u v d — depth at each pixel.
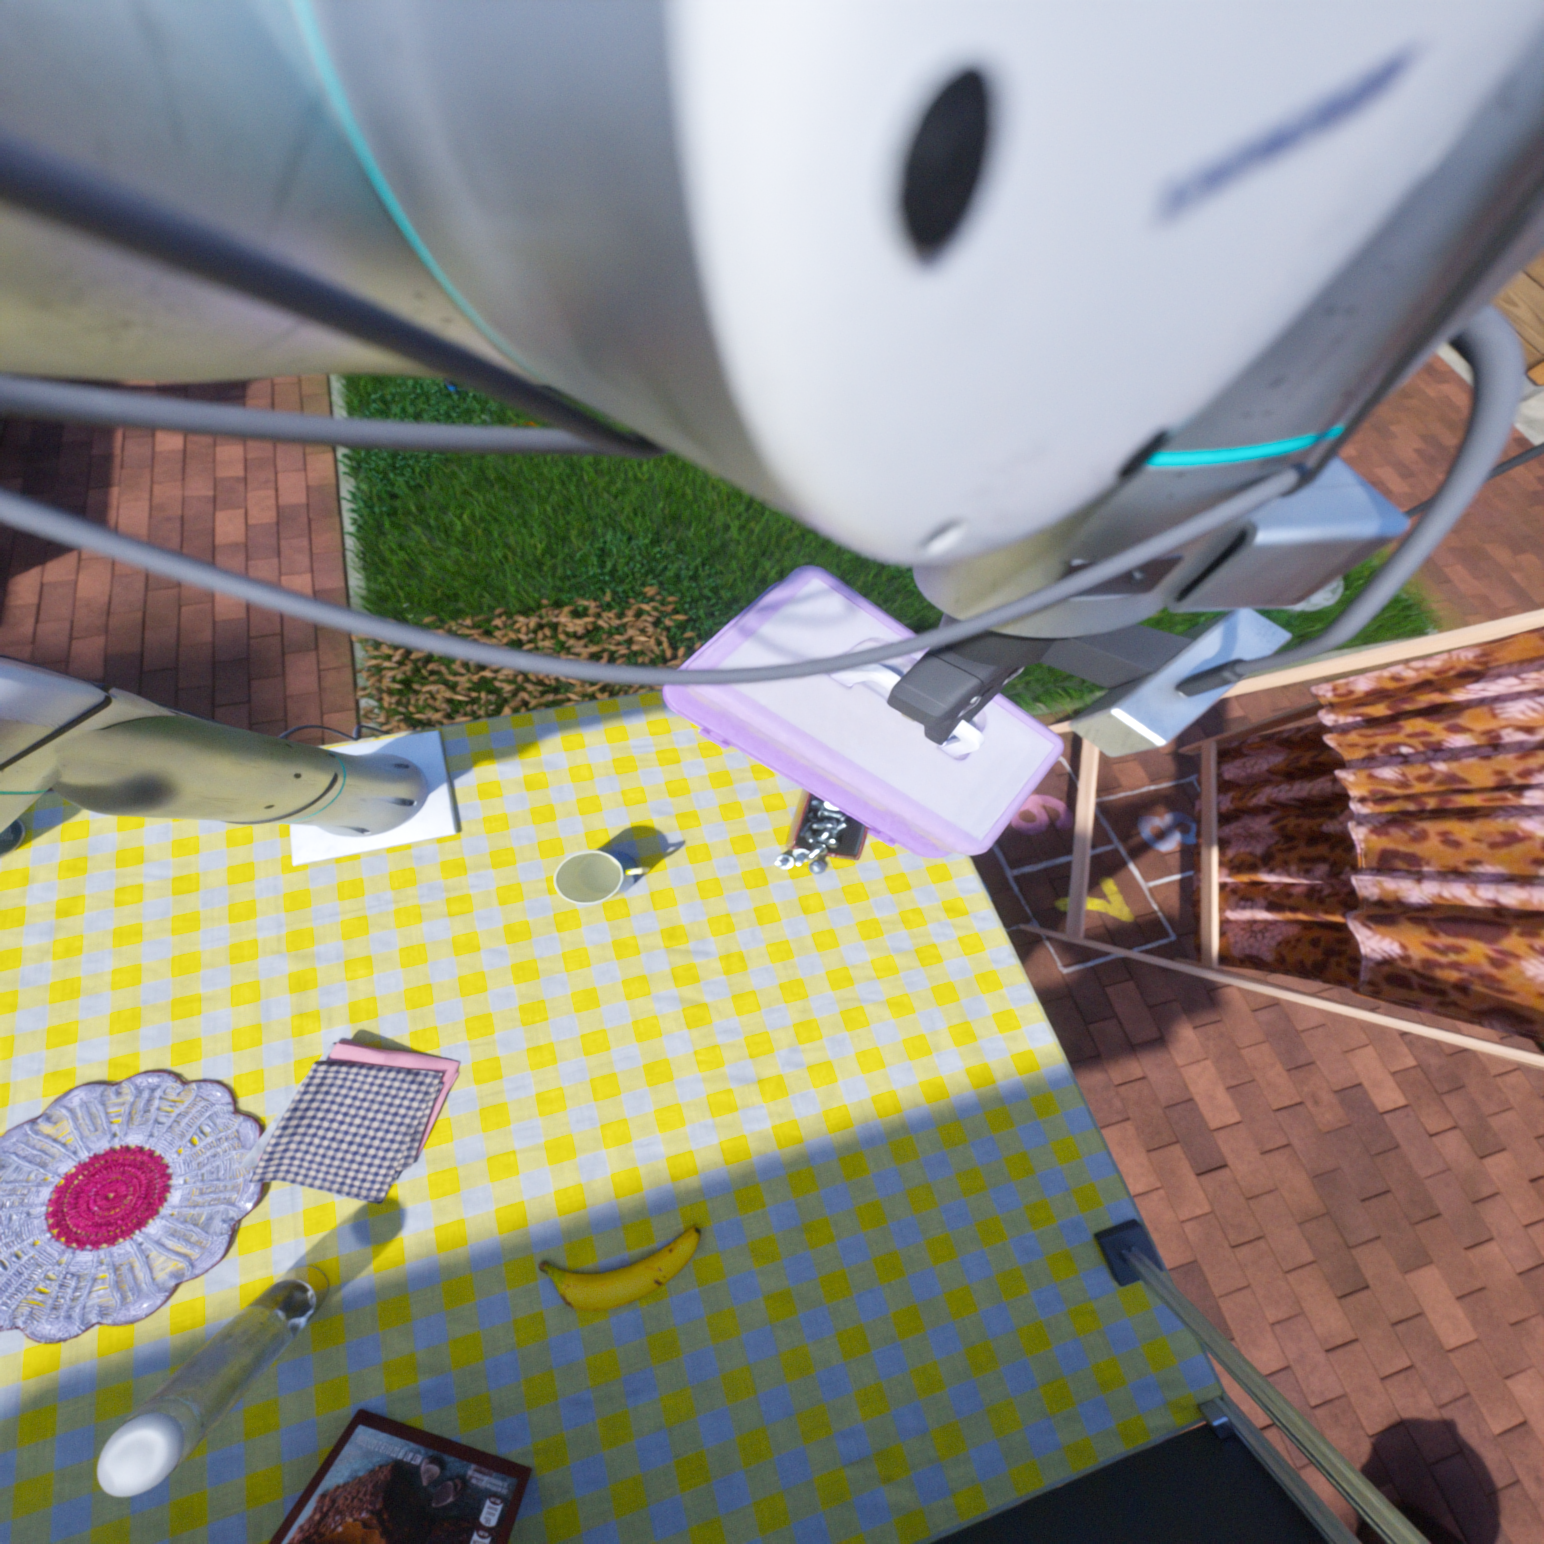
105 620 1.512
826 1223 0.542
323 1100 0.534
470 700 1.469
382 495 1.694
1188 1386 0.518
